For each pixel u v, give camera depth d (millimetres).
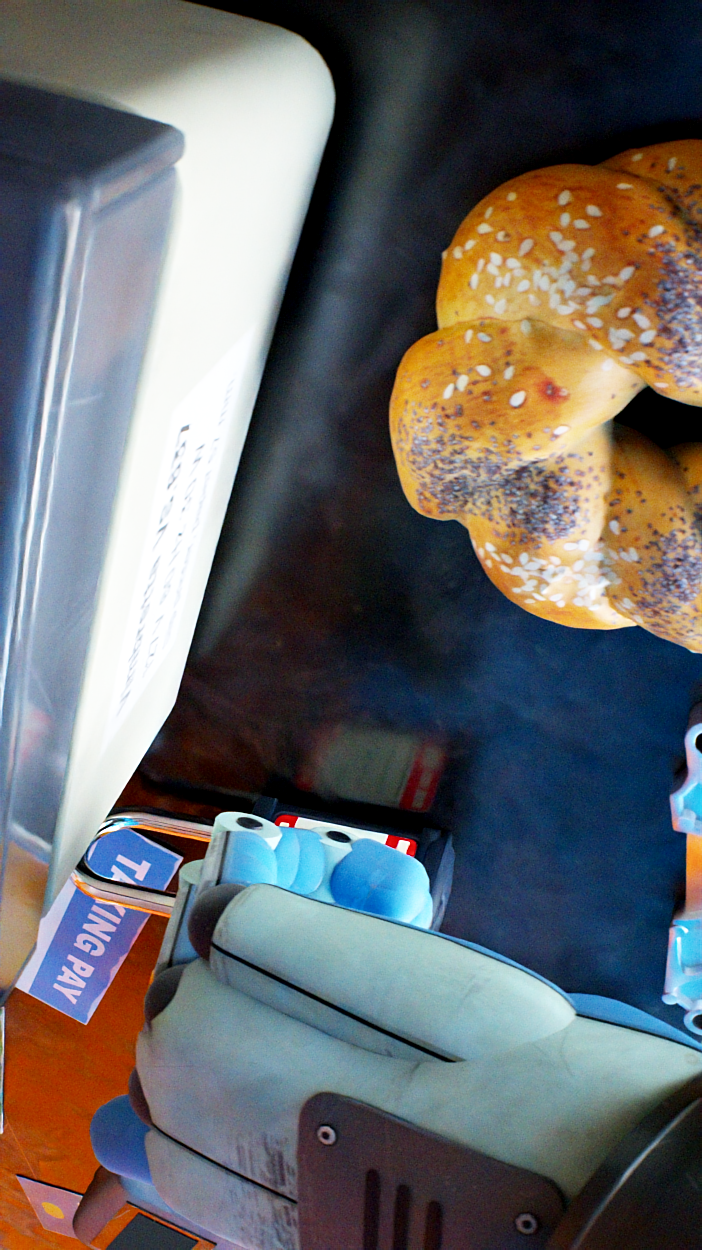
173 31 140
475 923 290
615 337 155
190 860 312
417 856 266
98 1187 414
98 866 327
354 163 177
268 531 234
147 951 348
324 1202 158
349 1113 153
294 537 233
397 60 163
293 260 193
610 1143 134
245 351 176
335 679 254
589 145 162
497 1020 147
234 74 133
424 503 193
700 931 258
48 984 379
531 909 280
